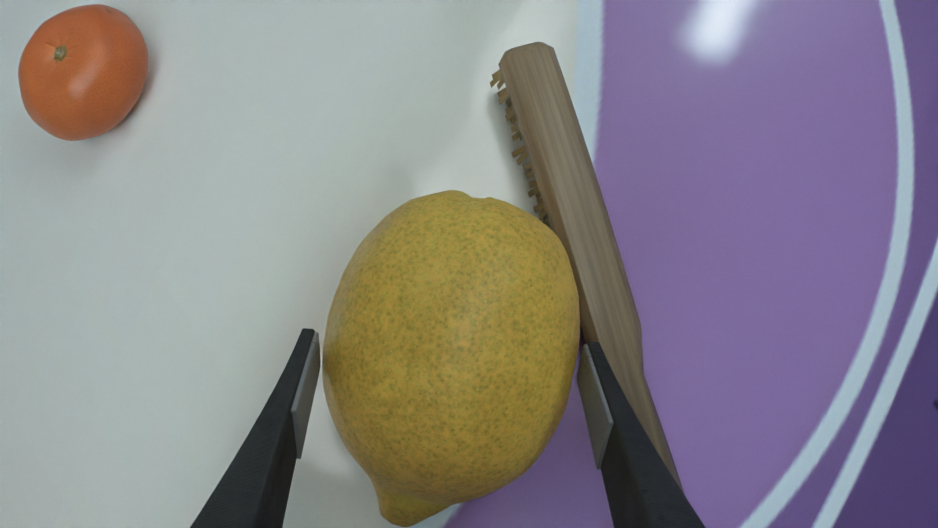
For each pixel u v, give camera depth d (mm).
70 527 214
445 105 238
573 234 211
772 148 246
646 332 237
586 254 211
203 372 224
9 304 220
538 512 229
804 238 244
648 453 141
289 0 237
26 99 196
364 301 167
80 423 219
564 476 231
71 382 220
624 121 242
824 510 236
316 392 227
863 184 248
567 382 176
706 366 237
